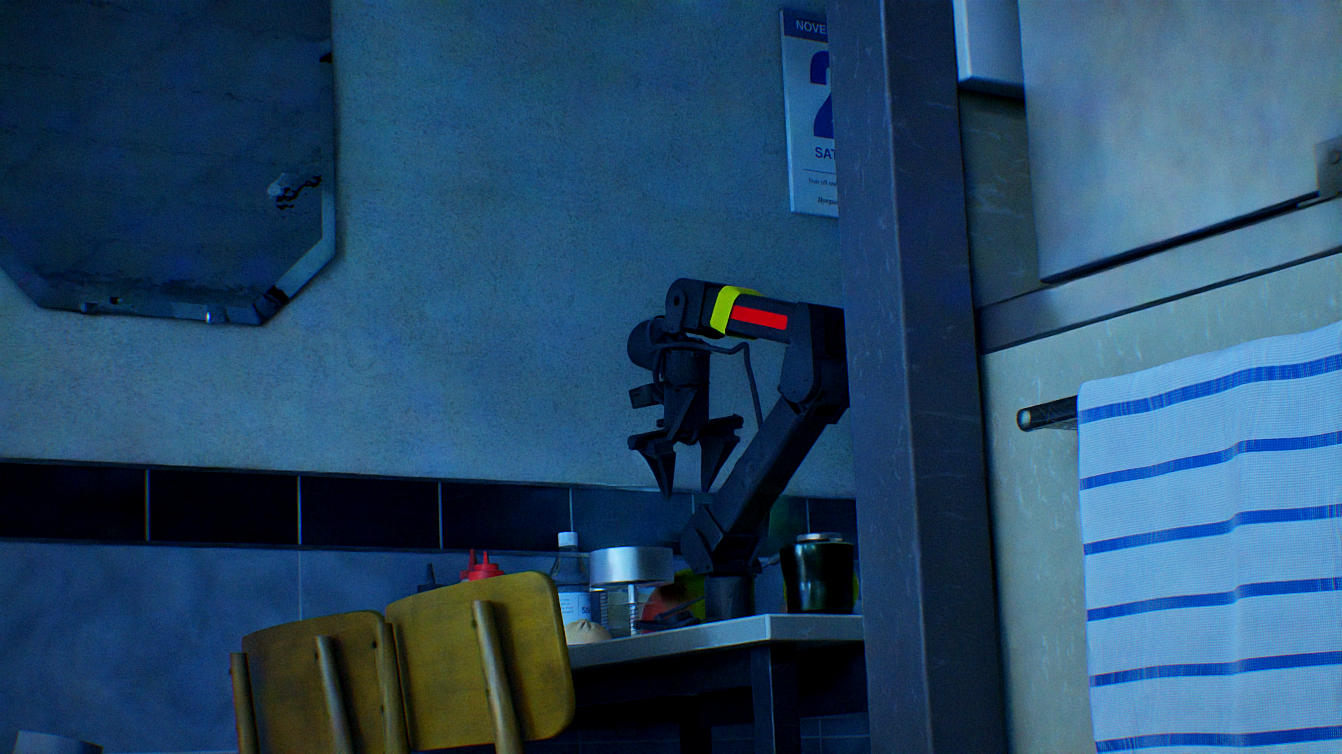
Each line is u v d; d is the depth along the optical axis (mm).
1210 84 1430
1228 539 1277
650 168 4095
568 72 4035
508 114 3951
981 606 1507
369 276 3748
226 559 3517
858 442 1547
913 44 1563
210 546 3503
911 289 1523
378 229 3773
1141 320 1430
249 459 3576
